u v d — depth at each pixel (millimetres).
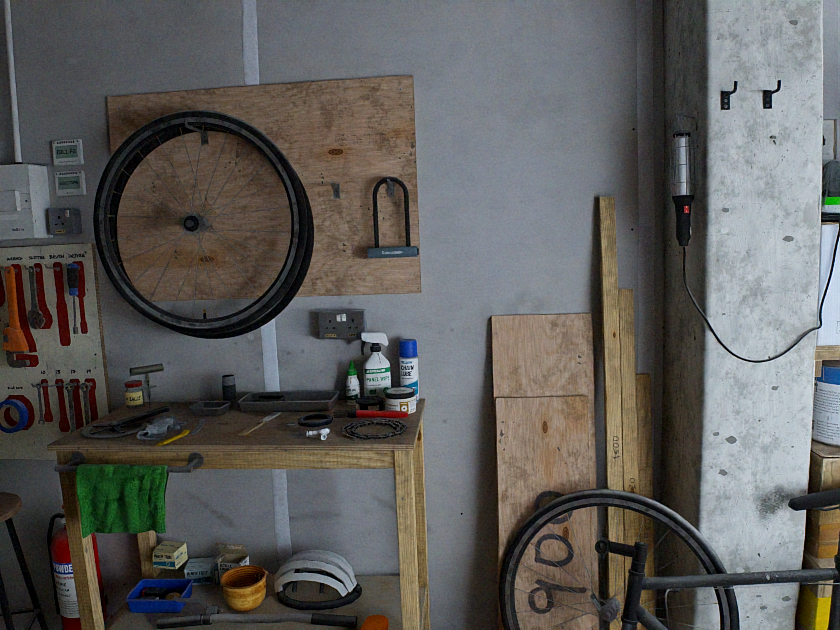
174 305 2072
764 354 1624
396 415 1830
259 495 2138
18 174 1951
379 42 1918
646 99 1884
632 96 1887
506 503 1947
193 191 1883
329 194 1973
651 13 1850
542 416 1946
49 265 2064
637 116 1893
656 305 1963
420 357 2037
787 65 1528
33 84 2009
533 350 1973
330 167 1962
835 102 1845
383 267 1991
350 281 2004
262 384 2086
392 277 1993
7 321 2101
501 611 1909
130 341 2099
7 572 2253
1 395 2138
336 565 1974
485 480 2075
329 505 2125
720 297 1613
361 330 1991
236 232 2009
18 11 1981
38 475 2190
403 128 1931
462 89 1919
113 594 2231
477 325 2010
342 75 1939
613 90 1888
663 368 1981
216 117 1857
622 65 1877
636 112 1892
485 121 1927
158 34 1960
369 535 2129
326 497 2122
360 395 2067
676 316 1842
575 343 1963
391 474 2095
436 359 2034
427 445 2073
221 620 1838
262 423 1822
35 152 2038
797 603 1718
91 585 1765
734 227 1589
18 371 2122
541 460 1943
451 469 2078
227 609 1934
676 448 1867
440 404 2052
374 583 2064
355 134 1944
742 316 1616
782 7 1510
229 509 2153
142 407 2054
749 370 1632
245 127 1853
